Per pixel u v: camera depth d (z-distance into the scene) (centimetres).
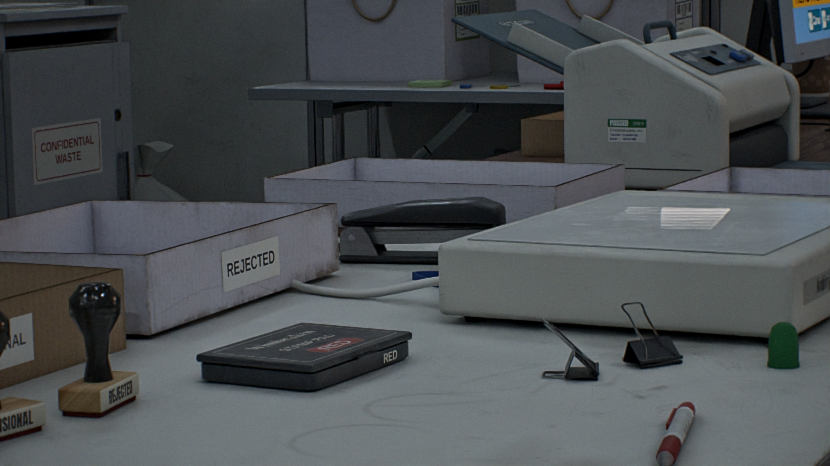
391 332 137.7
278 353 131.4
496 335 145.7
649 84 218.7
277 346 133.7
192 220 177.6
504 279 147.7
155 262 146.5
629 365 134.6
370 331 138.2
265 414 122.6
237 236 157.2
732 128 223.2
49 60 446.2
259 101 532.6
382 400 125.8
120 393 124.7
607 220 158.7
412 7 466.7
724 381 129.2
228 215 176.2
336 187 202.3
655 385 128.5
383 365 135.1
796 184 204.1
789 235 148.9
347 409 123.5
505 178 216.4
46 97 445.8
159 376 134.1
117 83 470.5
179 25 539.3
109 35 474.2
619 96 220.2
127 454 113.6
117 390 124.2
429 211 177.2
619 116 220.5
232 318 154.4
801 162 239.9
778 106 237.1
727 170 206.1
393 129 518.1
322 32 476.7
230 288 156.3
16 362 132.2
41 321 134.5
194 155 542.5
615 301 144.0
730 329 140.4
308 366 127.7
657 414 120.6
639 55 218.8
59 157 451.0
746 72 231.8
